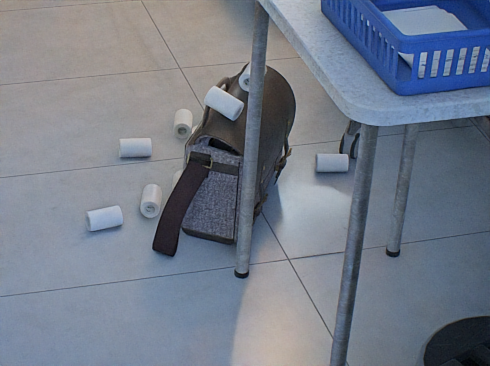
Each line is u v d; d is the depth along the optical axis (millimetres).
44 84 3458
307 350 2556
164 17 3836
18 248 2818
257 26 2456
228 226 2825
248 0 3960
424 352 1945
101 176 3079
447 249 2868
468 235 2917
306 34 2136
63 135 3235
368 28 2158
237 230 2823
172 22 3809
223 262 2801
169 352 2538
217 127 2756
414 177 3123
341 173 3128
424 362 1922
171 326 2608
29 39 3683
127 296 2687
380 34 2124
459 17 2211
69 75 3506
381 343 2580
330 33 2143
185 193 2762
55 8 3864
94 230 2877
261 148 2805
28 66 3542
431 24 2165
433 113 1953
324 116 3363
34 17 3807
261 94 2533
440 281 2765
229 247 2850
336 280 2758
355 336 2597
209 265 2790
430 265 2814
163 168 3119
